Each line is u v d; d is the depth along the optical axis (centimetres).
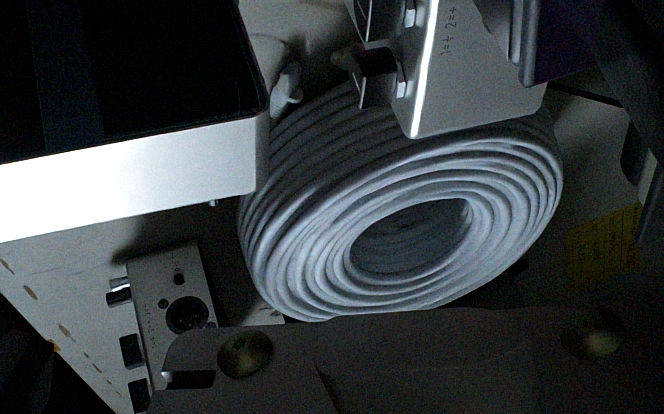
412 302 50.3
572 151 53.2
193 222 47.9
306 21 38.4
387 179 39.3
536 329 6.9
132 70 28.2
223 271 52.7
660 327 6.6
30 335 7.9
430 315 5.3
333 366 5.3
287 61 40.1
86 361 56.7
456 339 5.1
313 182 39.4
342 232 42.3
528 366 5.1
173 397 7.5
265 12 37.3
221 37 29.2
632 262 68.9
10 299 48.7
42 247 45.8
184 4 30.0
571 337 6.7
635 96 11.5
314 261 43.5
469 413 5.3
